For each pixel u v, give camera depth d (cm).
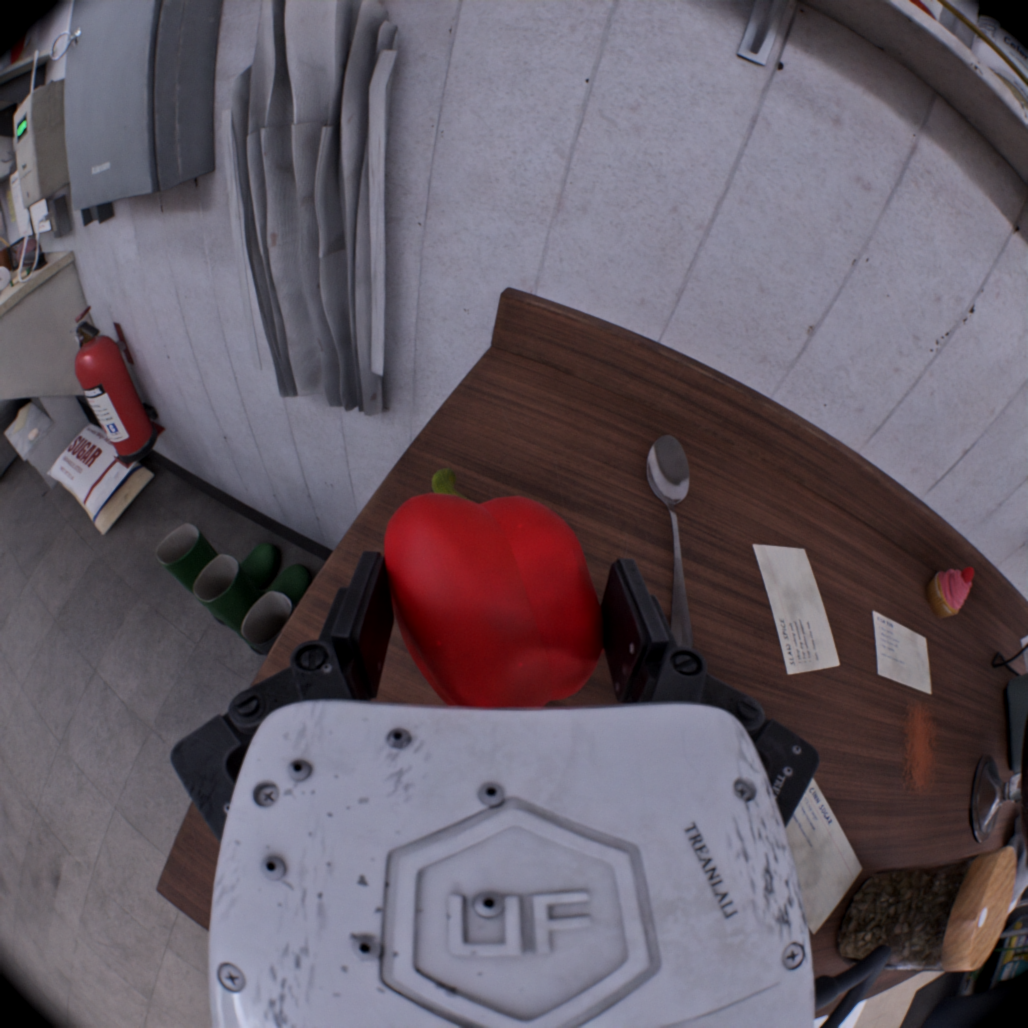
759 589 33.2
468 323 46.7
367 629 11.1
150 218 42.2
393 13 18.1
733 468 41.9
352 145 27.9
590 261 36.6
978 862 8.0
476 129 28.5
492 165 31.3
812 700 27.7
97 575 93.9
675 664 10.2
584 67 21.3
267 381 66.5
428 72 24.0
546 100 24.8
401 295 46.2
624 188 29.7
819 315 31.0
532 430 38.6
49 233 45.8
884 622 34.0
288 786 5.3
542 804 5.6
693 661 10.5
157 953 35.1
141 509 111.9
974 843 17.1
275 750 5.9
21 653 66.8
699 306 36.0
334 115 24.9
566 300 40.8
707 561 33.9
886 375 31.4
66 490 105.1
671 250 32.8
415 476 33.0
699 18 14.0
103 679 77.7
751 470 42.5
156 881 50.9
